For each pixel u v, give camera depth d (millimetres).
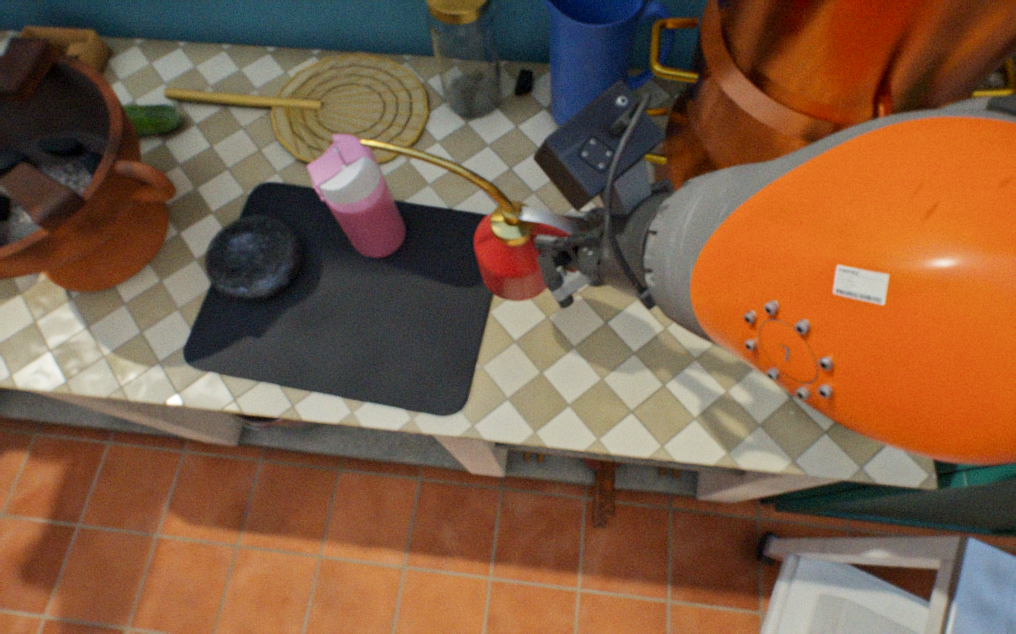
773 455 631
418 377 674
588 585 1298
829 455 629
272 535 1362
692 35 772
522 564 1319
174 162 804
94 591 1332
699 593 1284
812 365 226
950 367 182
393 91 827
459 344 687
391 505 1377
